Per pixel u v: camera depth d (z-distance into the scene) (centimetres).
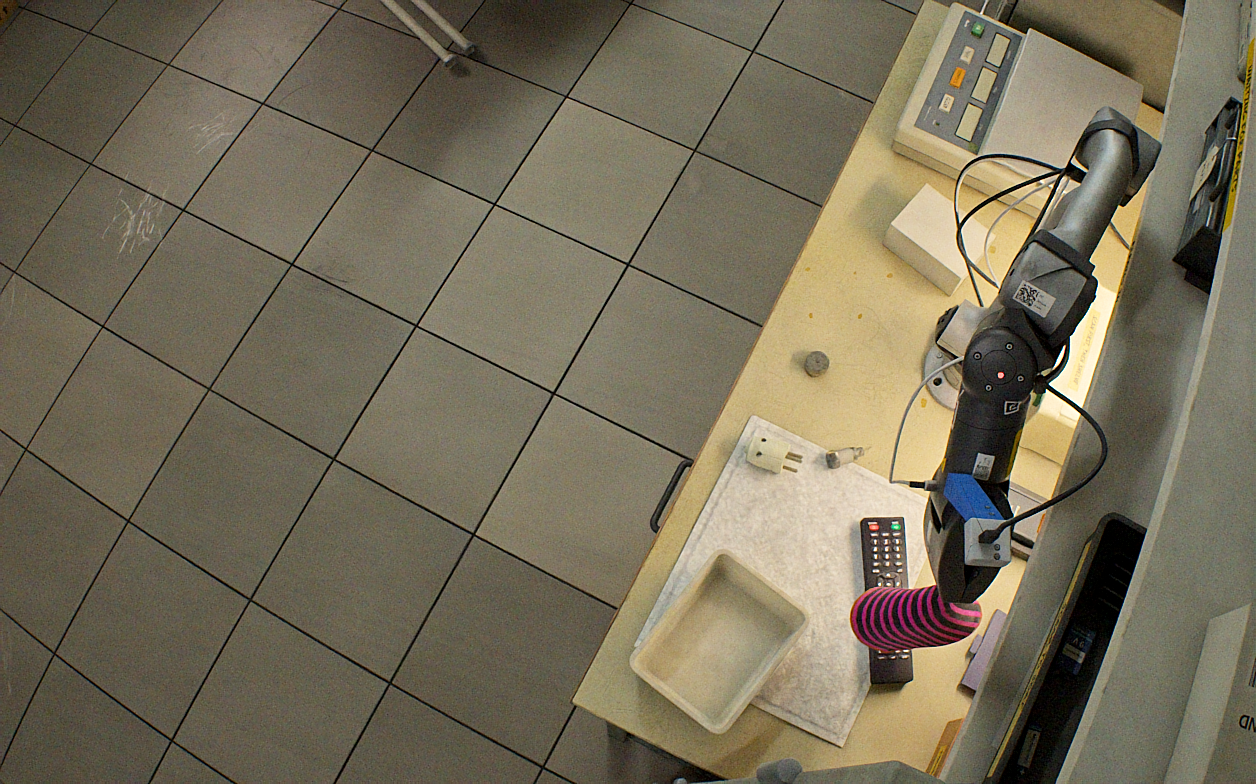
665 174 239.4
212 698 196.8
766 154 241.7
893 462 96.4
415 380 221.3
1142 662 59.6
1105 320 125.0
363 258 231.6
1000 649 86.6
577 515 211.1
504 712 197.1
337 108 246.4
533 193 237.5
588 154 241.3
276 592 204.8
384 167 240.2
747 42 253.8
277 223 234.9
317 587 205.3
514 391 220.4
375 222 234.9
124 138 244.4
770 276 230.3
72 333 225.1
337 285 229.3
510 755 194.1
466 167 240.0
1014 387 86.6
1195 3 114.2
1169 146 105.7
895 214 144.2
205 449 215.4
